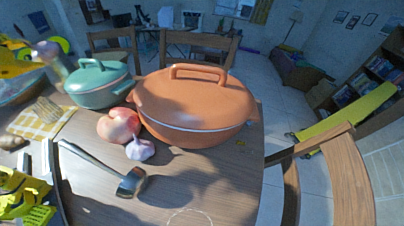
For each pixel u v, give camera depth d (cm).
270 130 127.9
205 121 18.2
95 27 166.1
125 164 26.5
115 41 206.6
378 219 44.8
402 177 36.2
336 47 113.2
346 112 62.1
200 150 28.7
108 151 27.9
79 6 110.2
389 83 27.4
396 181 40.8
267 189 95.0
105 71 27.1
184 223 20.9
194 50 146.9
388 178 49.2
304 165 106.5
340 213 14.2
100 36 66.8
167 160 27.3
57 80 33.4
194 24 238.6
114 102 32.7
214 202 23.0
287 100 161.8
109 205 22.0
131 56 225.2
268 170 103.9
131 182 18.0
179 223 20.9
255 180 25.2
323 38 137.4
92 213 20.8
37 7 113.9
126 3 178.9
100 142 29.1
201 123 18.2
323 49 145.0
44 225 15.7
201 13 206.7
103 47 152.0
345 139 17.5
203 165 26.9
